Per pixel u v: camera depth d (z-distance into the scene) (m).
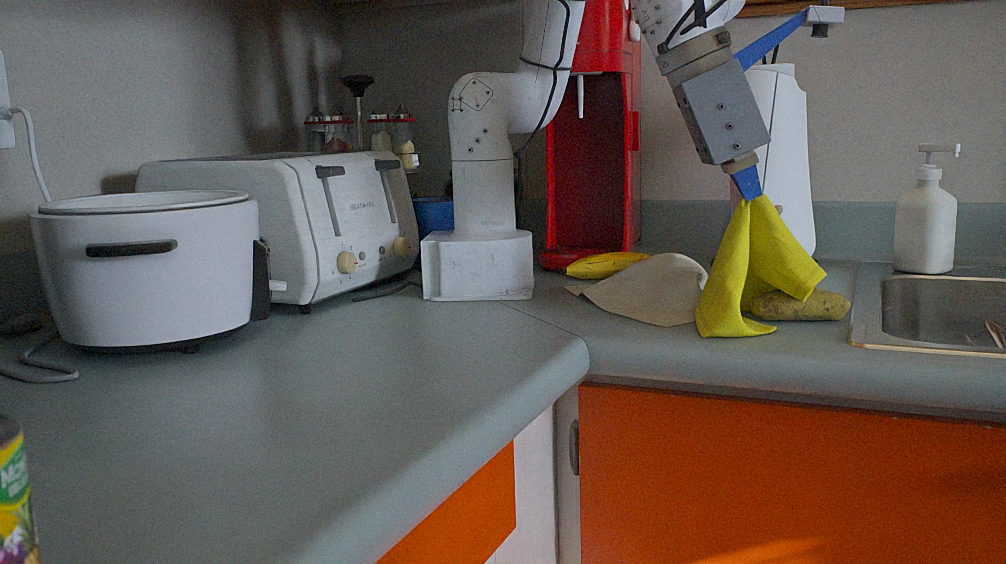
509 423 0.672
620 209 1.301
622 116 1.273
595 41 1.163
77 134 1.078
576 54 1.173
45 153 1.038
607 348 0.848
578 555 0.971
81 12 1.075
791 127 1.169
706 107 0.843
